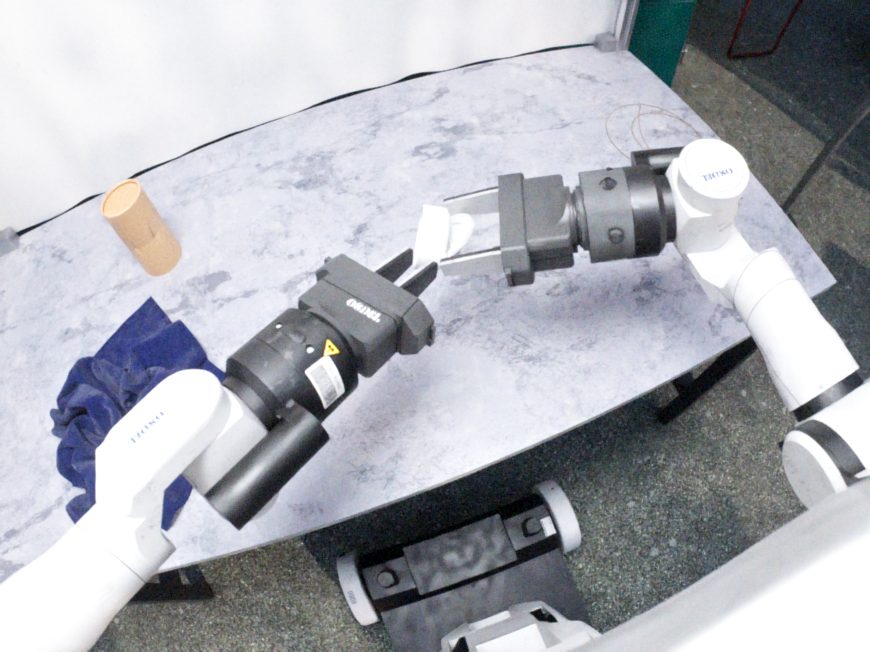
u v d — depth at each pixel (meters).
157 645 1.101
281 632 1.141
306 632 1.144
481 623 0.850
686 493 1.289
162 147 0.850
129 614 1.140
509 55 0.990
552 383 0.635
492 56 0.985
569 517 1.103
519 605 0.763
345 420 0.621
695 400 1.186
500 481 1.346
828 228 1.754
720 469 1.313
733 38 2.265
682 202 0.397
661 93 0.933
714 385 1.107
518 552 1.063
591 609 1.151
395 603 1.028
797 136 2.054
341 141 0.869
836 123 2.120
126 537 0.260
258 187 0.823
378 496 0.573
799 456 0.291
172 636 1.116
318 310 0.399
